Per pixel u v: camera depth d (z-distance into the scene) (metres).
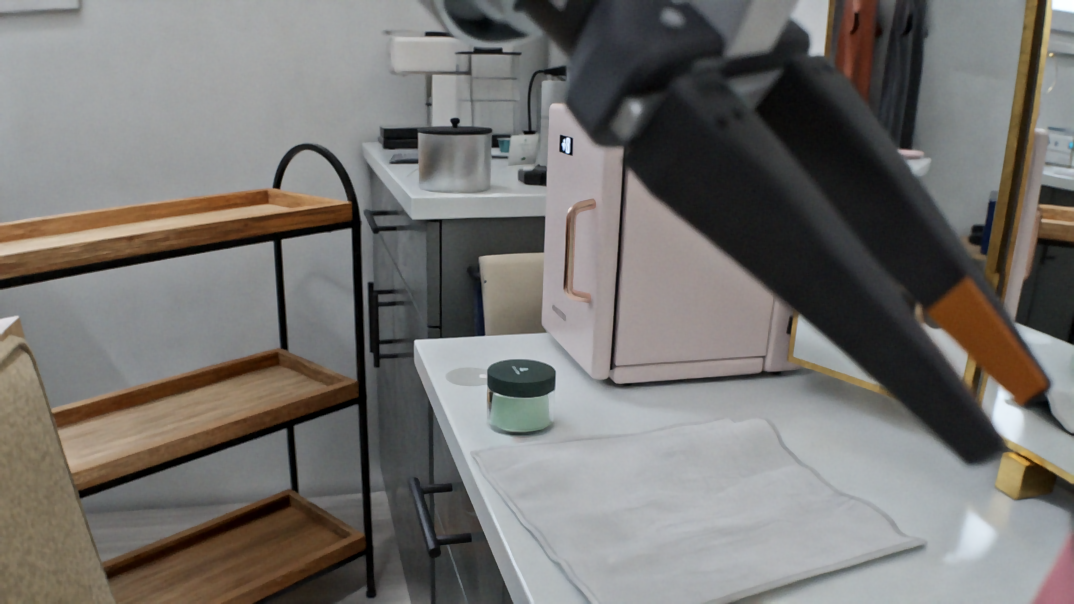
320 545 1.664
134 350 1.890
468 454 0.658
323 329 1.976
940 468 0.636
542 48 1.870
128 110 1.717
